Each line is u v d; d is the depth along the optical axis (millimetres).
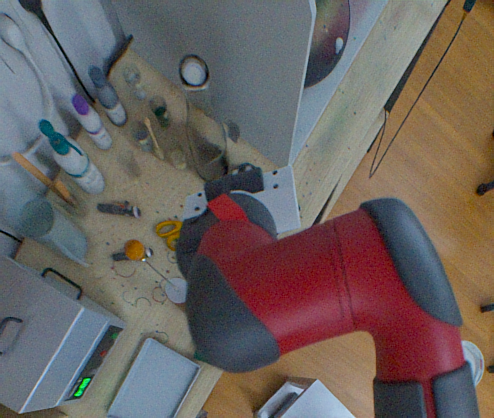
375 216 181
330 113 767
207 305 207
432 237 1689
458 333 200
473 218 1697
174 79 704
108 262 767
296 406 967
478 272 1755
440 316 184
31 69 589
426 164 1617
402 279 180
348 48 737
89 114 640
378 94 773
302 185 789
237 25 508
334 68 723
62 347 594
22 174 682
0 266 549
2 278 553
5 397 589
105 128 687
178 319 810
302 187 790
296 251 193
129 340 805
